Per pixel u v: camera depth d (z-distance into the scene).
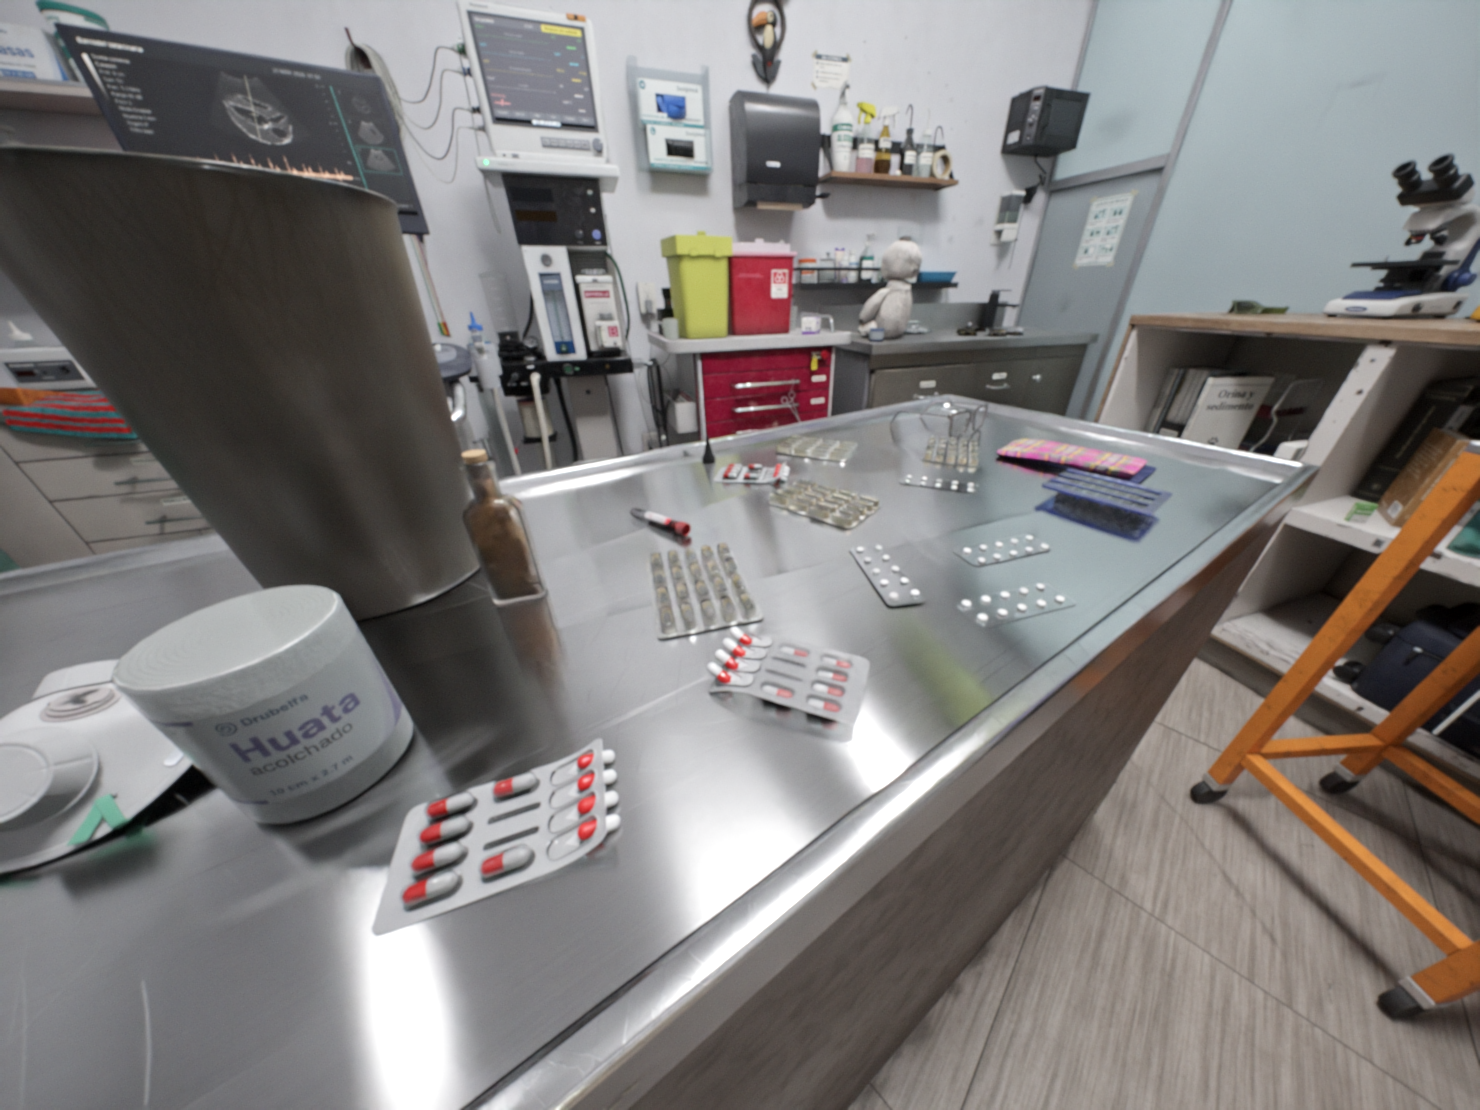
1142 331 1.559
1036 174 2.278
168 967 0.186
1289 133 1.536
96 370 0.260
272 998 0.178
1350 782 1.119
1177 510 0.563
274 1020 0.173
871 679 0.322
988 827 0.375
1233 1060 0.754
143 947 0.192
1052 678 0.302
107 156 0.203
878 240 2.182
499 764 0.265
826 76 1.820
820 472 0.685
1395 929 0.906
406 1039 0.168
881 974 0.381
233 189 0.228
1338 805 1.122
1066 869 1.003
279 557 0.332
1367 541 1.144
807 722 0.290
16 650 0.352
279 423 0.283
